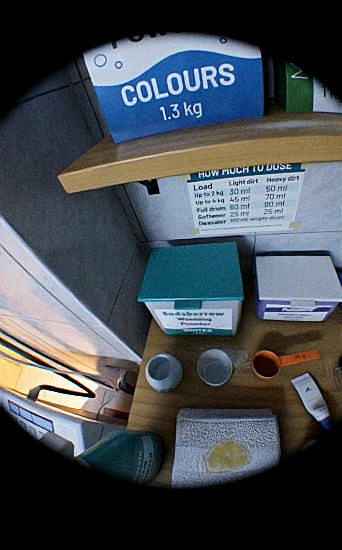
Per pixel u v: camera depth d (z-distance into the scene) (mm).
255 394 332
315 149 125
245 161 140
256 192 349
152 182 362
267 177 325
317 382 319
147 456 231
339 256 429
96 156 181
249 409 304
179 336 438
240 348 394
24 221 202
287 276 377
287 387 327
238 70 142
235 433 270
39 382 1263
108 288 357
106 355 508
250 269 506
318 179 314
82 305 293
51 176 237
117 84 158
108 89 161
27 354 523
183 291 325
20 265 237
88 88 259
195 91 158
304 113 160
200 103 165
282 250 444
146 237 474
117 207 396
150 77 153
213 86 154
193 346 416
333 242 404
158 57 140
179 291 326
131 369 595
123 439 207
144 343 499
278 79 172
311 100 154
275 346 381
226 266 342
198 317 359
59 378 1264
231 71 143
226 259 352
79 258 287
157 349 427
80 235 291
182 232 446
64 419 331
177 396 356
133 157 151
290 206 358
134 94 164
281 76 159
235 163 142
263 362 364
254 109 163
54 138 238
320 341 365
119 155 164
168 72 149
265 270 397
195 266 356
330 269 365
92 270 315
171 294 325
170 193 378
